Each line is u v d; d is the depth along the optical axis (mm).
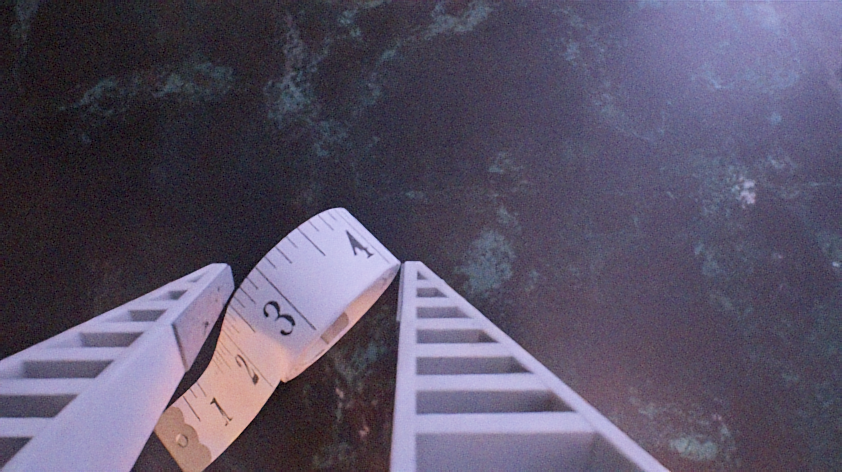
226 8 162
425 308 103
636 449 63
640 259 141
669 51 154
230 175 149
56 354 86
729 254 140
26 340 140
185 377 137
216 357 125
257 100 154
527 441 68
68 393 76
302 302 100
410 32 158
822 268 139
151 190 149
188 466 130
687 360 134
